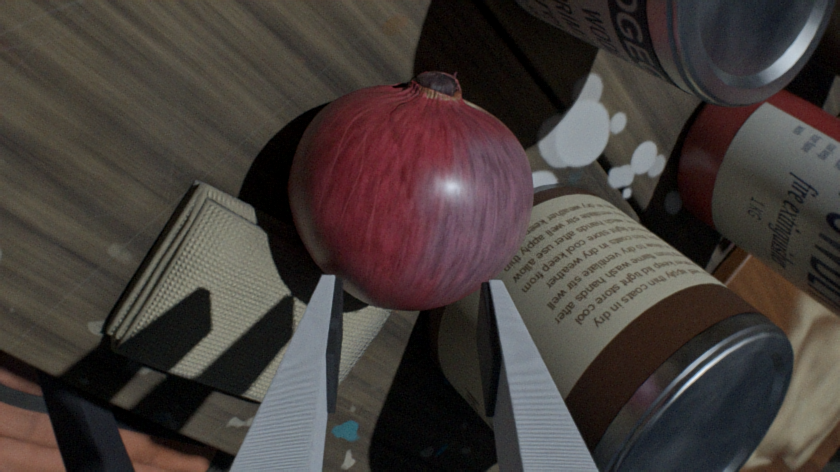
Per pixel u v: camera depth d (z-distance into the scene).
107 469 0.437
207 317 0.279
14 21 0.221
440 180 0.237
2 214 0.247
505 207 0.248
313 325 0.188
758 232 0.366
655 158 0.398
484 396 0.193
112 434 0.480
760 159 0.361
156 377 0.309
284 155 0.292
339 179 0.242
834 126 0.352
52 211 0.256
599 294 0.304
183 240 0.267
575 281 0.313
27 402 1.106
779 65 0.252
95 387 0.297
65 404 0.487
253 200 0.294
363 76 0.292
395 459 0.409
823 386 0.656
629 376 0.279
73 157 0.251
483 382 0.196
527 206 0.260
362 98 0.256
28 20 0.223
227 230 0.269
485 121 0.258
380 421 0.388
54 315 0.274
